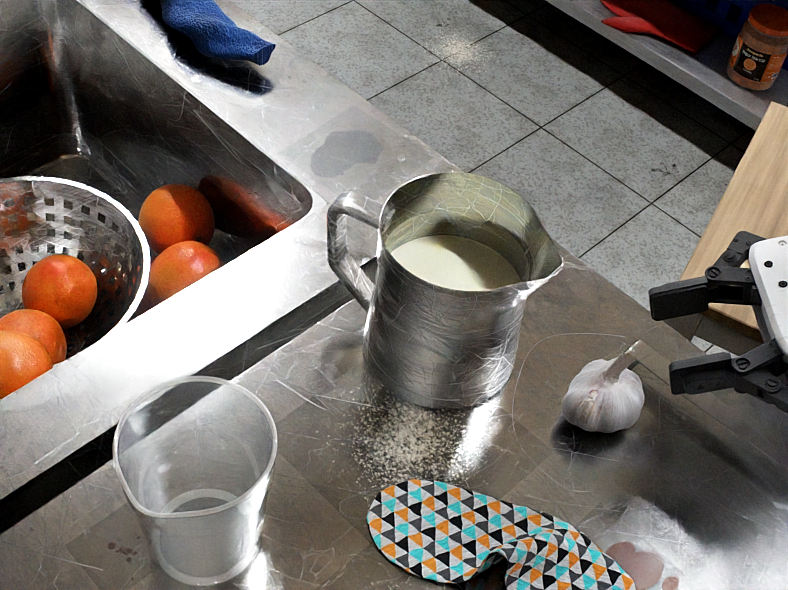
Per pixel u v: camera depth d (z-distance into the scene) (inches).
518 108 91.04
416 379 29.40
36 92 45.79
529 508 28.27
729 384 26.97
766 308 26.74
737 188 47.30
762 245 27.81
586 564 27.19
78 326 42.78
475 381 29.47
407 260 30.26
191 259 38.57
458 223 30.58
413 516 27.77
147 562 26.32
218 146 38.99
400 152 37.28
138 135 43.79
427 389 29.55
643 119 91.65
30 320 39.06
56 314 40.63
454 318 27.24
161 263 38.71
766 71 83.02
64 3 42.73
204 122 38.87
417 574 26.70
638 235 82.05
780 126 50.61
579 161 87.18
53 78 45.87
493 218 30.00
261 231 39.85
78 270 40.98
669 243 81.78
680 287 28.19
